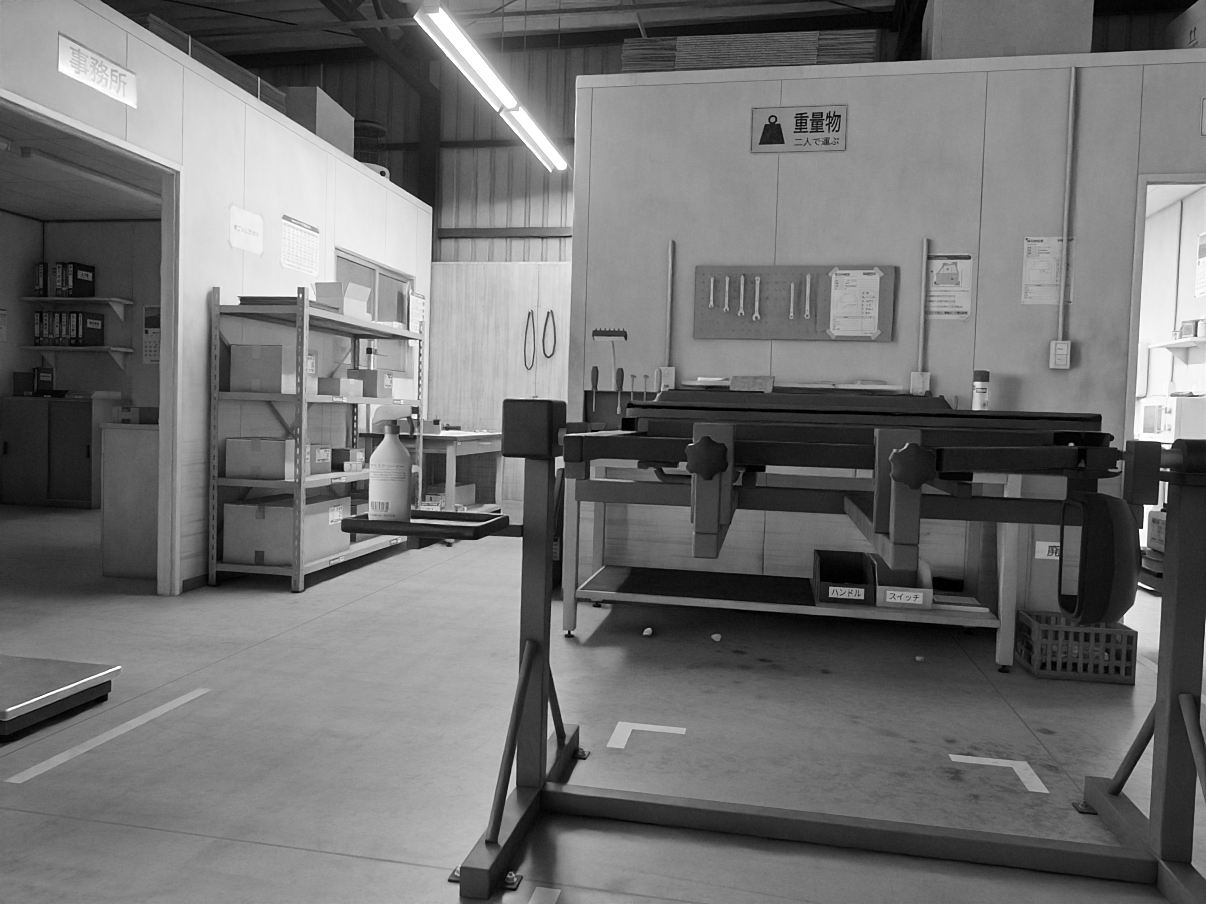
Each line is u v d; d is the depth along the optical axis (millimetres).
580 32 6775
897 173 3942
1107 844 1951
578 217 4228
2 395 7426
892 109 3937
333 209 5503
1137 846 1870
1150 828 1812
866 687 3046
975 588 3839
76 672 2628
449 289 7071
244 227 4589
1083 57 3781
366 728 2514
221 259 4410
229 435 4530
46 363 7817
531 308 6945
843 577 3816
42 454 7308
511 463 7016
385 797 2074
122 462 4502
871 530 1361
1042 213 3832
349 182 5695
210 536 4362
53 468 7313
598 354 4230
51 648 3215
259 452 4342
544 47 6836
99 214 7451
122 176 6151
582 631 3704
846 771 2312
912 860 1853
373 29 5968
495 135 7129
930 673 3241
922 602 3403
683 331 4148
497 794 1795
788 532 4084
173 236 4067
